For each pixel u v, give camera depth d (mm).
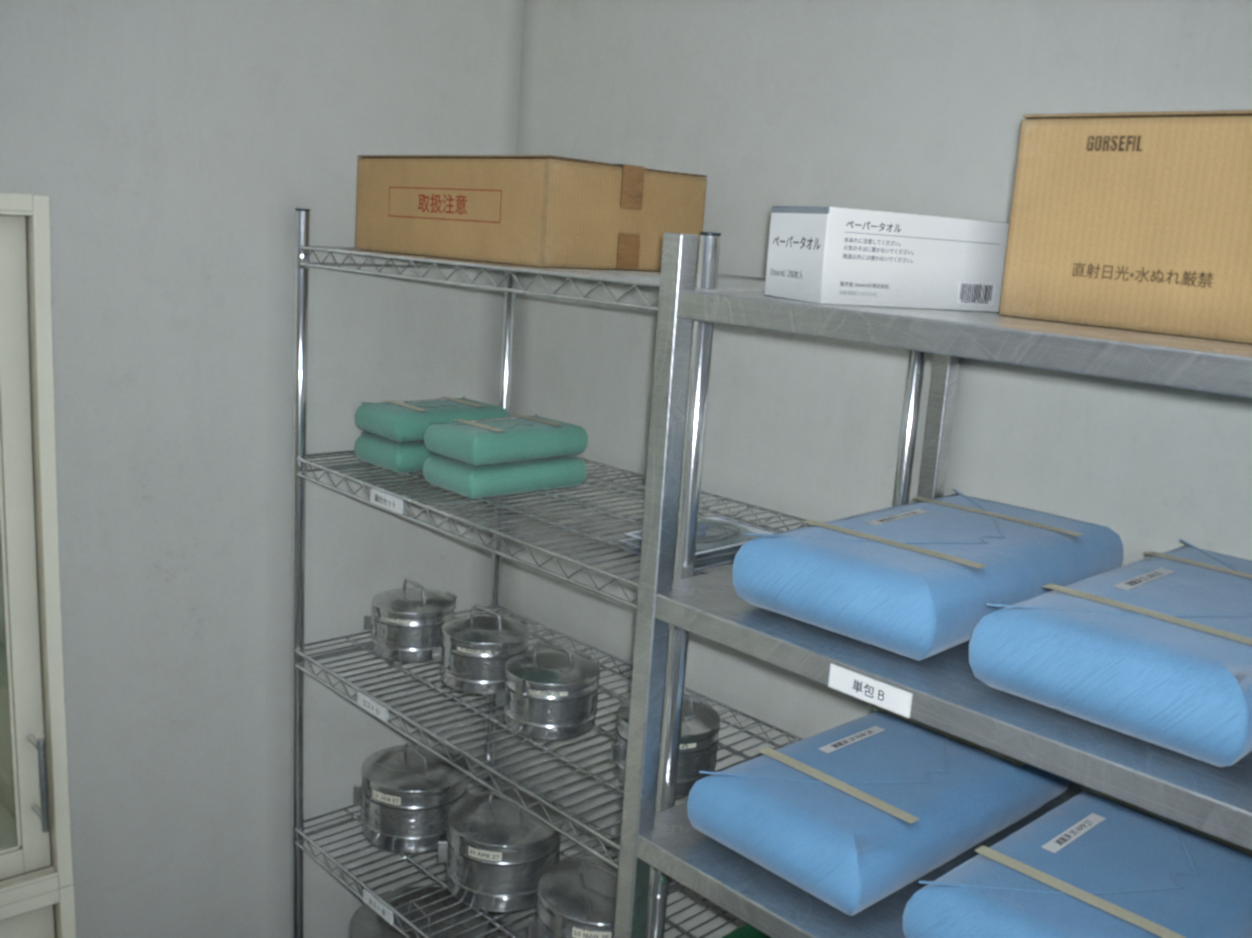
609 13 2147
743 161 1949
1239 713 906
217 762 2165
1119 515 1538
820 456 1889
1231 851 1245
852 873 1201
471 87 2274
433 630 2161
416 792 2166
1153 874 1188
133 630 2006
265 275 2053
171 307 1947
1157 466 1495
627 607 2256
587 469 2177
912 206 1724
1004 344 982
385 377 2264
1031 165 1136
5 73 1704
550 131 2296
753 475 1995
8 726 1656
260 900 2286
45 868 1553
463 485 1865
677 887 2197
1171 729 945
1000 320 1090
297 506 2134
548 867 2052
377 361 2245
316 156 2077
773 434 1955
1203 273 1022
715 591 1339
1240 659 964
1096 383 1545
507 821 2058
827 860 1224
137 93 1842
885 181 1753
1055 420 1591
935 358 1673
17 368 1416
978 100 1630
